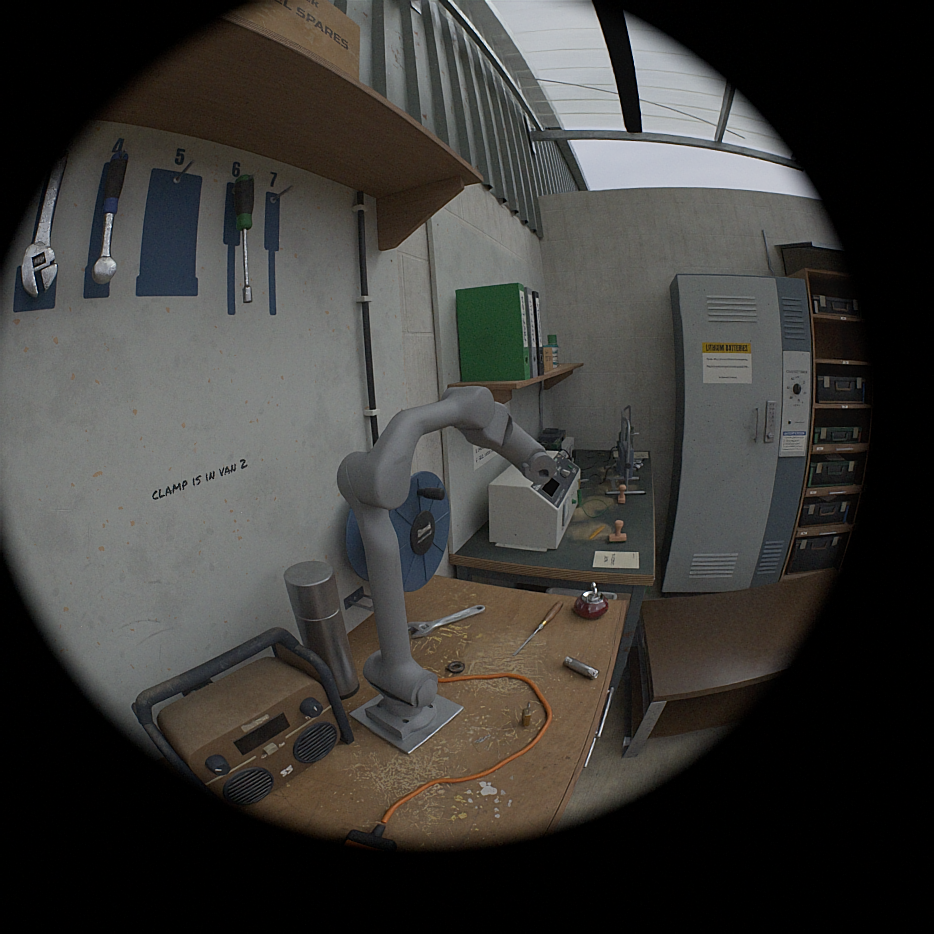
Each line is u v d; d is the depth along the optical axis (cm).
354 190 83.5
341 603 80.8
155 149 40.2
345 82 41.3
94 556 36.3
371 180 79.2
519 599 92.1
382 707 54.6
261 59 31.7
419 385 113.8
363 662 71.6
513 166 205.8
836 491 129.1
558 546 125.8
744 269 182.1
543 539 125.3
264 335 64.8
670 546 190.5
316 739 42.4
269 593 63.8
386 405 96.7
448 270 124.7
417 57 103.3
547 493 127.6
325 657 57.8
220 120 43.5
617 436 244.4
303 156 63.0
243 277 59.9
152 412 46.7
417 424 53.0
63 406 34.2
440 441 124.8
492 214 169.8
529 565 116.5
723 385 165.1
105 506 39.1
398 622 50.8
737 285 152.1
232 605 56.3
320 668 45.5
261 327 64.1
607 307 235.4
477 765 42.5
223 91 36.2
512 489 128.5
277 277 66.5
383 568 49.3
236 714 34.8
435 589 101.1
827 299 125.3
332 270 79.1
